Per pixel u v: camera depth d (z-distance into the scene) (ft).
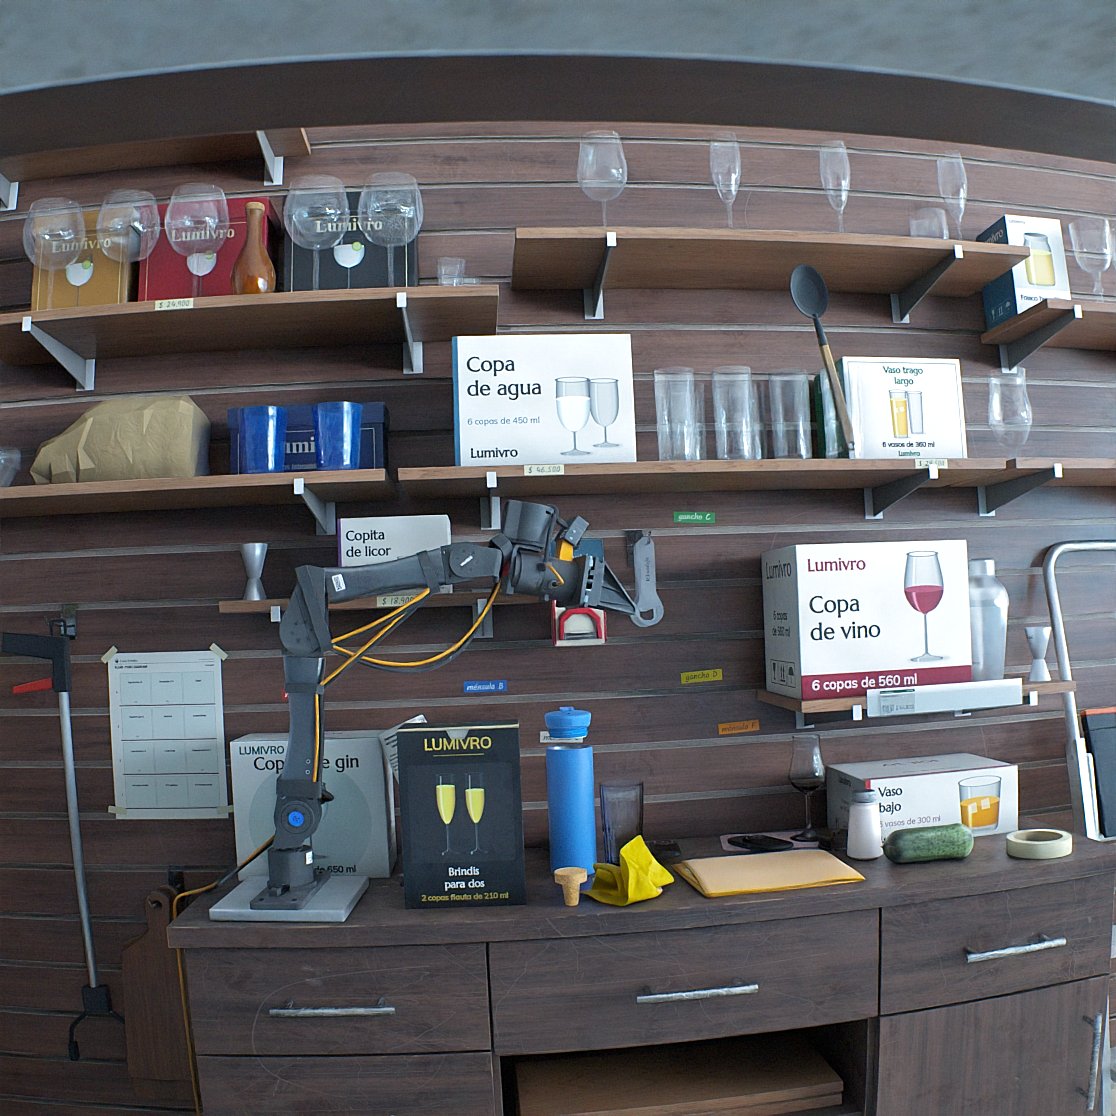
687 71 0.340
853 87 0.350
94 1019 5.278
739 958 4.268
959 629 5.040
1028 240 5.541
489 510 5.491
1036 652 5.185
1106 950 4.421
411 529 5.030
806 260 5.303
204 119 0.353
